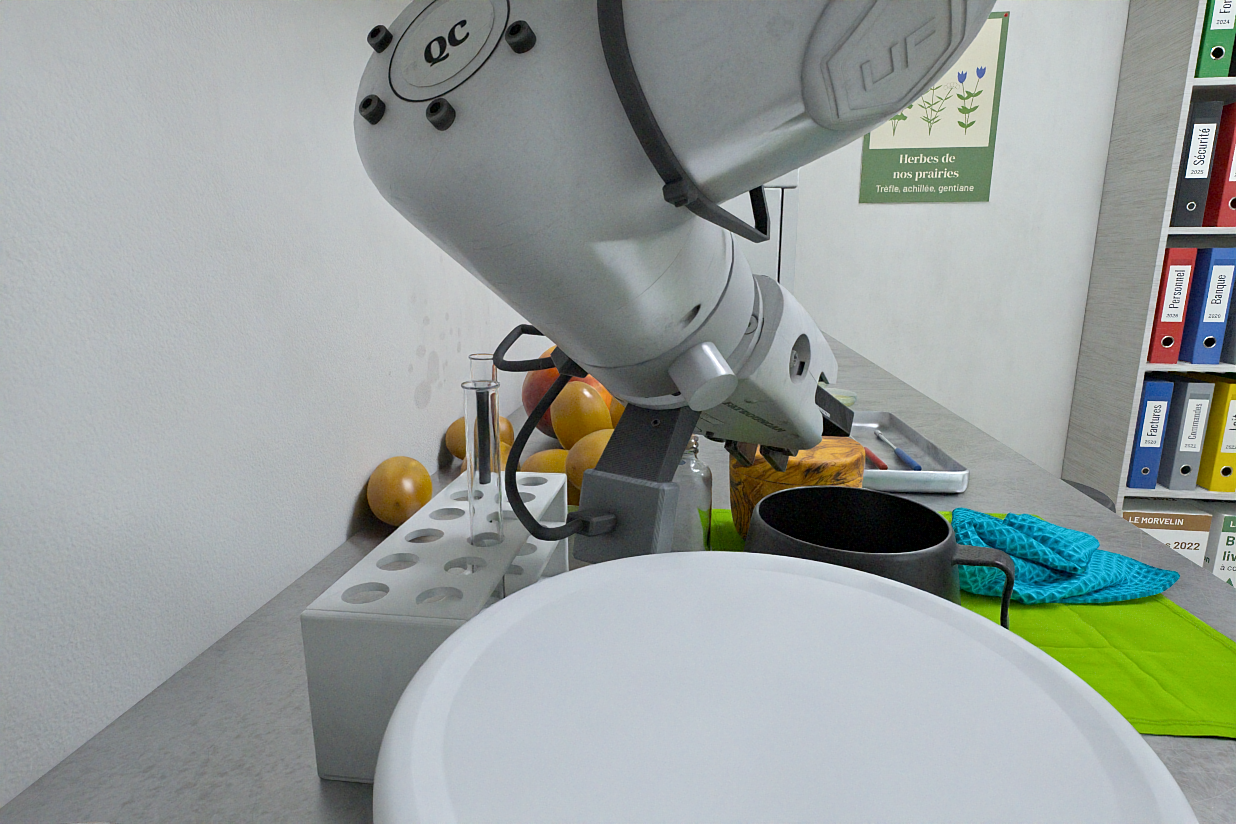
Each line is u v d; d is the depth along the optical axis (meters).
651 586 0.109
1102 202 2.112
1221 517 2.003
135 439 0.330
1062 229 2.154
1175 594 0.436
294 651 0.373
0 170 0.264
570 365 0.267
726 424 0.311
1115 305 2.031
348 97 0.514
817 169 2.209
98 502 0.310
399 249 0.605
